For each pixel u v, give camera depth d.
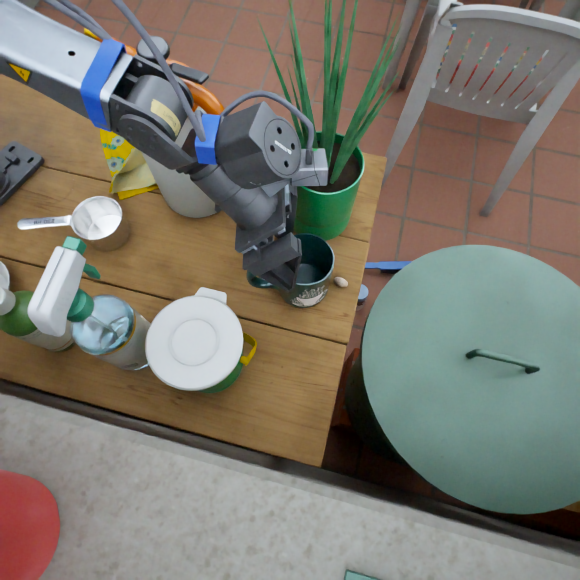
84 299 0.437
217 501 0.286
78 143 0.770
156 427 1.087
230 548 0.277
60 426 0.303
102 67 0.369
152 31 2.106
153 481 0.291
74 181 0.739
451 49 1.208
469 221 1.730
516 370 0.691
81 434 0.301
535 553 0.279
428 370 0.693
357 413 1.001
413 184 1.793
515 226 1.724
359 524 0.282
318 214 0.607
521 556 0.277
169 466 0.294
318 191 0.580
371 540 0.279
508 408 0.671
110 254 0.689
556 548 0.686
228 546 0.277
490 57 1.169
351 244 0.700
